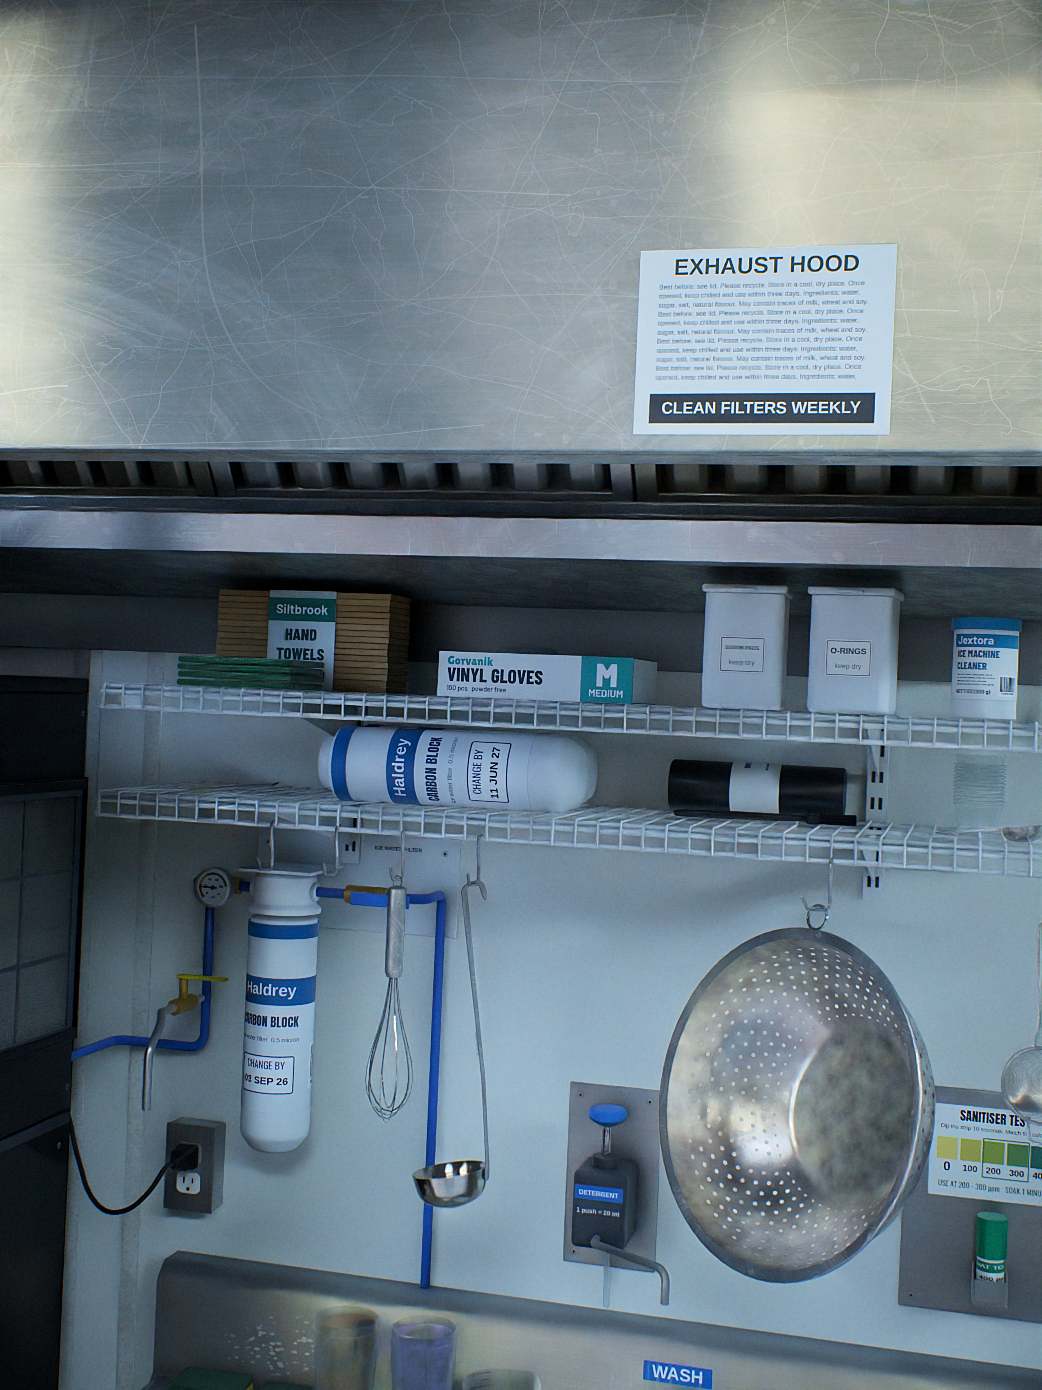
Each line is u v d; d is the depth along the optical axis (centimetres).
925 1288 204.6
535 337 102.7
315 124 106.7
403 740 197.5
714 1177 186.4
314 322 106.5
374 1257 223.2
